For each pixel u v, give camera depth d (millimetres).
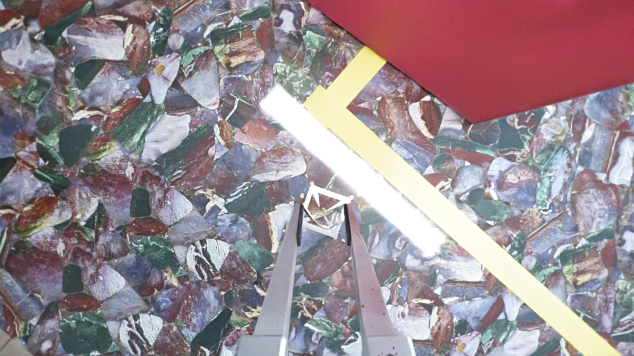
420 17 252
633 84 377
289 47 360
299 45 360
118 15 352
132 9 352
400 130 368
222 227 363
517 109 284
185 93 357
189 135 358
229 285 365
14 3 347
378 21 296
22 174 352
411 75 353
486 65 255
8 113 350
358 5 294
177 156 359
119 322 361
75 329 360
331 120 364
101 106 354
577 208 379
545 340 382
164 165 358
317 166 365
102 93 353
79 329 360
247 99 360
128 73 354
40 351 359
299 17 360
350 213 176
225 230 363
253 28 358
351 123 365
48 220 355
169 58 355
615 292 384
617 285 384
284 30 359
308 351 371
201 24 355
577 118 376
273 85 361
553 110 374
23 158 352
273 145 362
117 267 359
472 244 375
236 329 367
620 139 379
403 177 369
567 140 376
